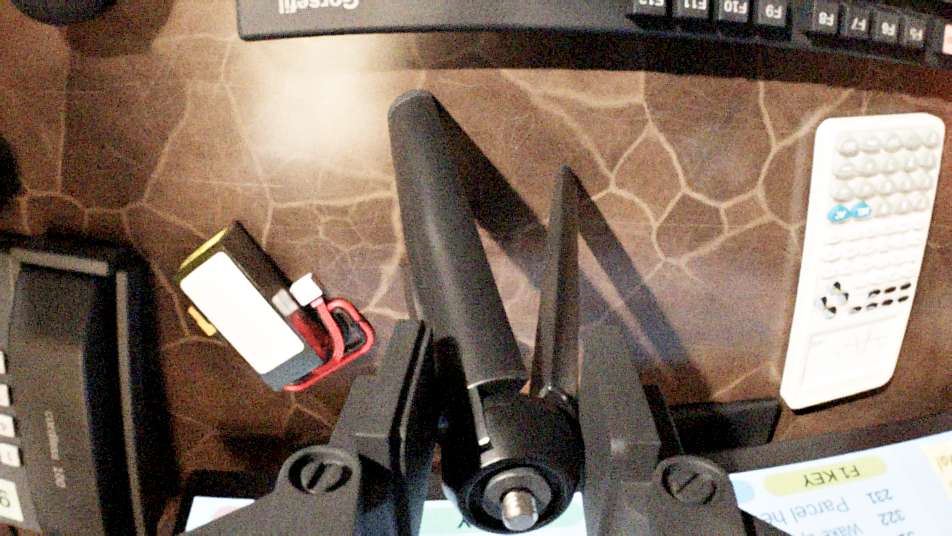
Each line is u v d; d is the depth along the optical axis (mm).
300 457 81
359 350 292
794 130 270
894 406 367
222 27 223
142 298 270
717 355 323
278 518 69
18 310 218
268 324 256
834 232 279
